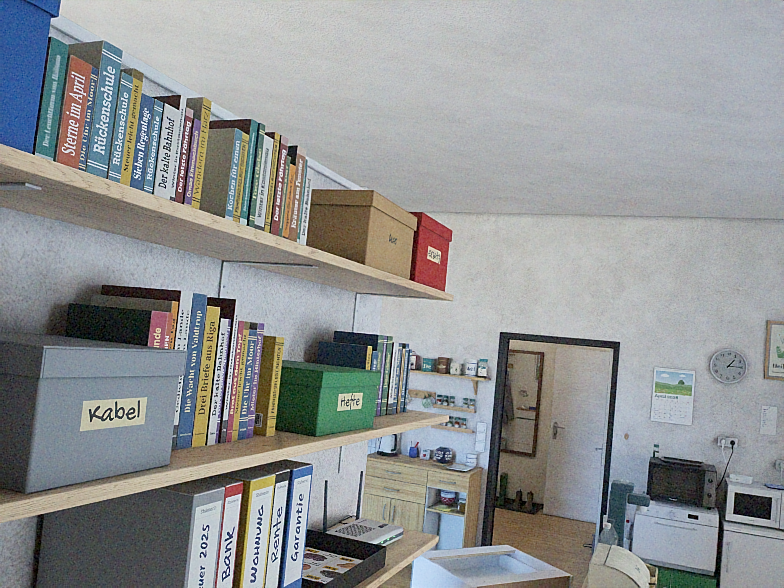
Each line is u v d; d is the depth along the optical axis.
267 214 1.300
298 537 1.256
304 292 1.812
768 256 5.188
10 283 1.011
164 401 0.933
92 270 1.152
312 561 1.672
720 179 4.275
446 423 6.017
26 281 1.036
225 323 1.163
